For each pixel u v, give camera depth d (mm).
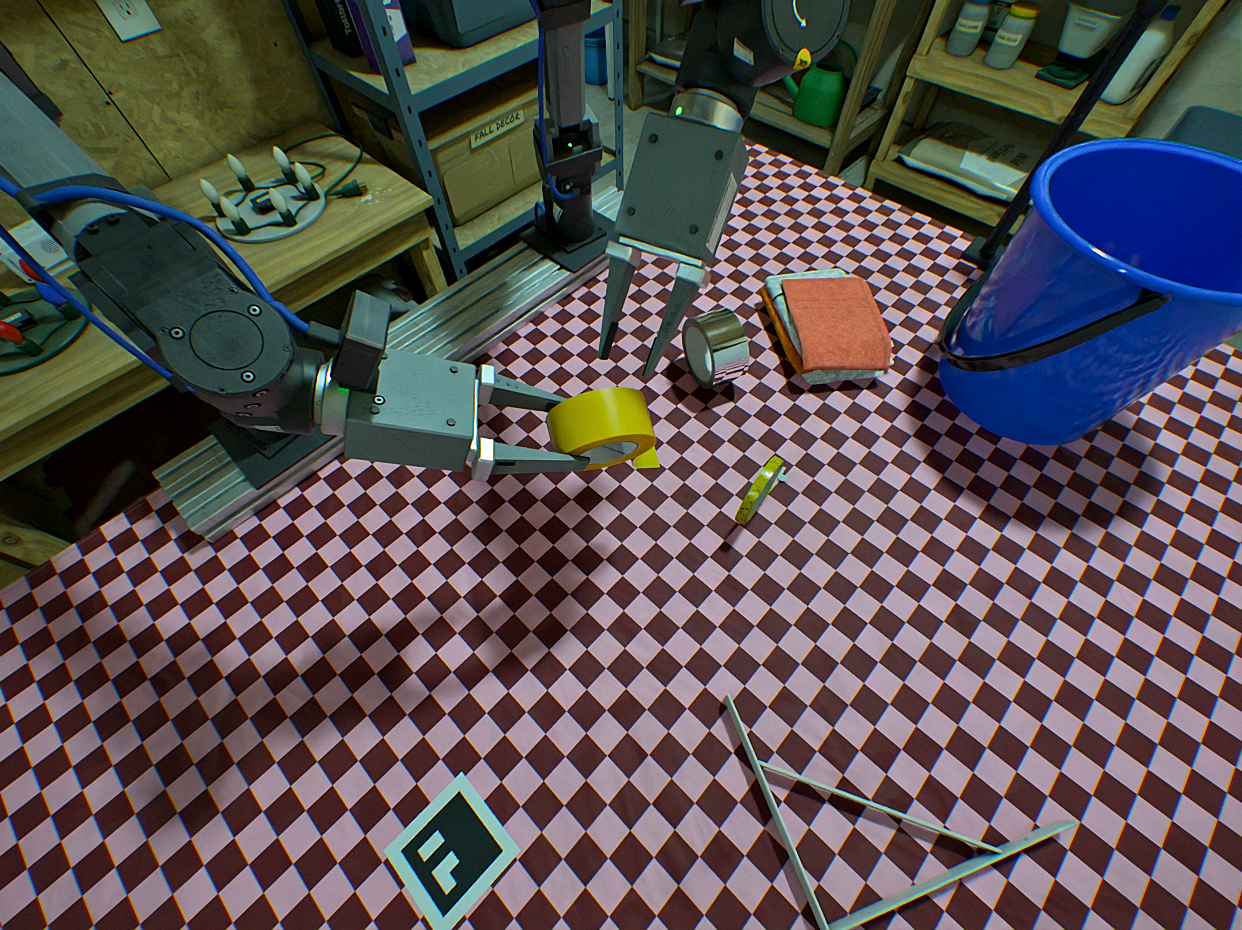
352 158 1416
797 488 685
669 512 672
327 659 590
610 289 427
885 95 2597
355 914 474
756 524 660
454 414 379
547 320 855
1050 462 694
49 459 1487
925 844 489
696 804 510
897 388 764
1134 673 560
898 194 2536
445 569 640
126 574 648
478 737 545
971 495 673
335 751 542
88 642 606
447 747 541
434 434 366
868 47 2042
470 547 654
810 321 761
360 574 640
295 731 553
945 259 905
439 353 769
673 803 511
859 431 728
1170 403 738
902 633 587
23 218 1234
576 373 795
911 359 792
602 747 537
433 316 809
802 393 764
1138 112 1756
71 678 586
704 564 635
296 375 313
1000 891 470
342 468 719
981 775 516
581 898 476
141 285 288
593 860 490
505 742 542
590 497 686
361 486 704
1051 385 623
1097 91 683
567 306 871
